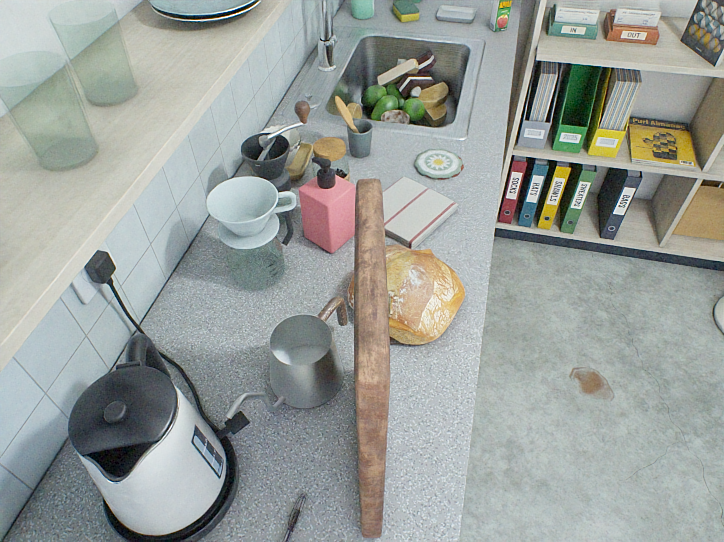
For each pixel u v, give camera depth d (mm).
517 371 1919
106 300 856
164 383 629
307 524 733
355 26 1732
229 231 941
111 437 585
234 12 782
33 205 520
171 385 629
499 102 1422
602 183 2360
